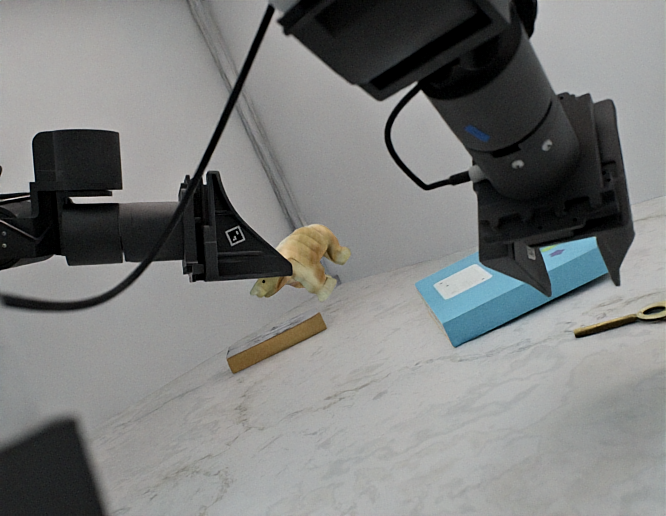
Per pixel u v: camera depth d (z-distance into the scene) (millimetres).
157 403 1012
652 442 323
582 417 378
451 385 522
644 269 590
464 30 266
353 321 954
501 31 257
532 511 311
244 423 683
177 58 1315
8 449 93
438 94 293
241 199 1350
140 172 1206
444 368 570
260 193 1387
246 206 1355
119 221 520
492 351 558
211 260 521
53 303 208
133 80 1237
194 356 1202
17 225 500
